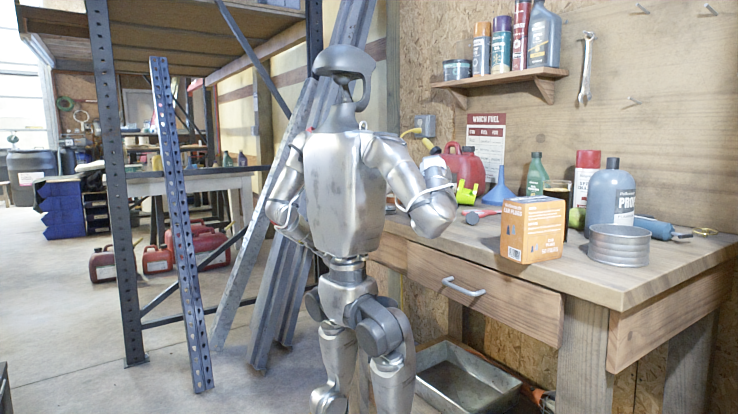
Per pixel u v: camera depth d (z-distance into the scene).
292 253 1.880
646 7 1.093
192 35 2.719
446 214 0.737
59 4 7.739
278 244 1.906
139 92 8.699
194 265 1.839
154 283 3.037
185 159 3.347
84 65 8.020
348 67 0.878
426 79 1.907
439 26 1.802
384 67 2.443
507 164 1.525
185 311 1.766
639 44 1.115
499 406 1.273
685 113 1.041
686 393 1.054
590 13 1.217
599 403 0.711
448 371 1.526
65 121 7.987
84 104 8.122
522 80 1.405
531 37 1.282
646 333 0.734
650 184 1.124
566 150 1.322
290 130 2.154
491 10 1.558
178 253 1.820
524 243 0.762
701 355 1.019
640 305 0.706
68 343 2.175
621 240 0.746
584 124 1.264
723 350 1.048
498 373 1.406
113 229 1.855
